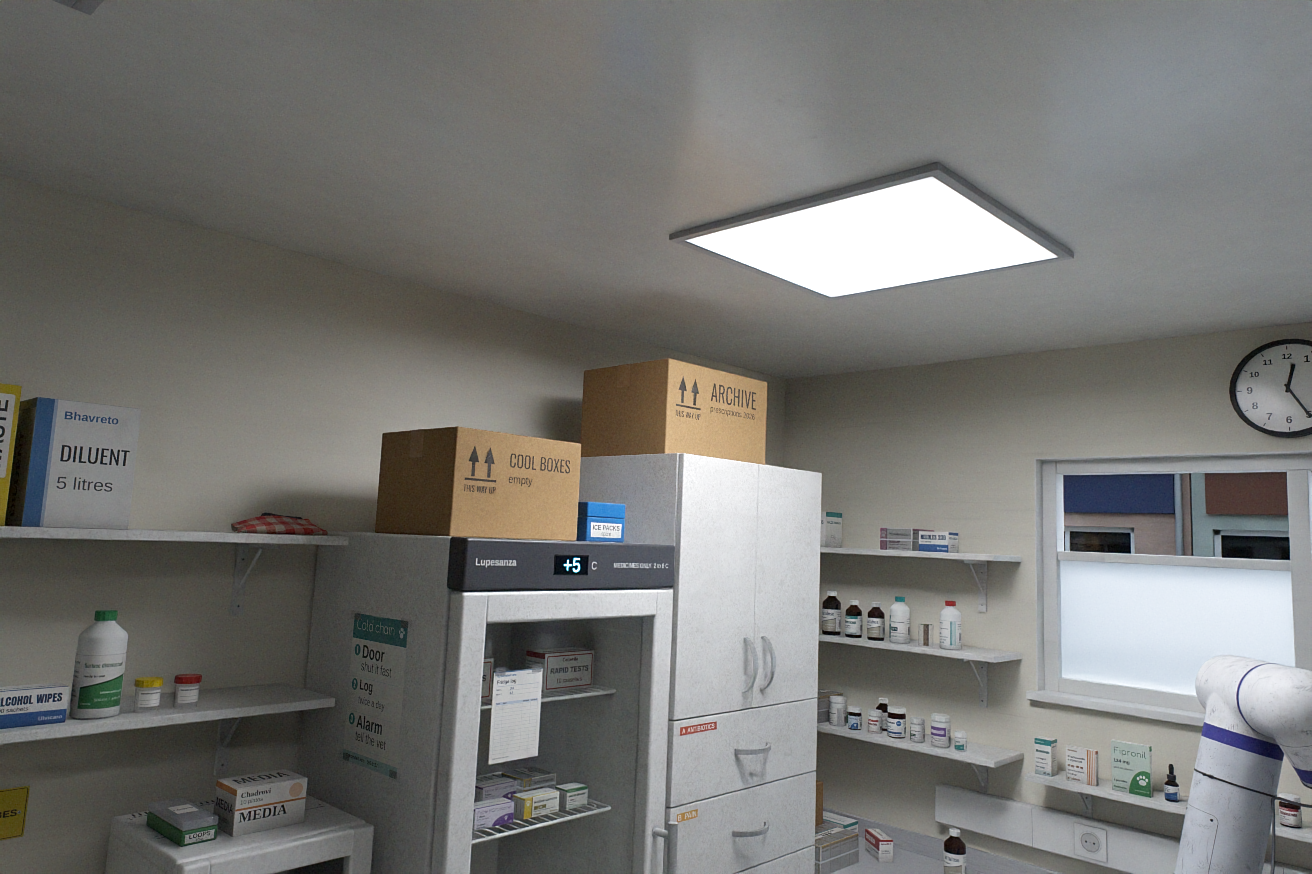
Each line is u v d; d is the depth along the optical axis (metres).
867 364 3.207
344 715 1.975
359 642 1.966
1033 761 2.778
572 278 2.292
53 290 1.819
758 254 2.003
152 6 1.168
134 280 1.923
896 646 2.902
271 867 1.619
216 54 1.277
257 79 1.342
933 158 1.509
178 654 1.948
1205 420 2.568
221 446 2.029
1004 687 2.860
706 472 2.271
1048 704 2.766
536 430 2.663
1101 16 1.102
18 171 1.750
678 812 2.139
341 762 1.961
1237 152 1.451
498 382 2.574
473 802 1.732
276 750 2.084
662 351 3.064
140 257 1.933
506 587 1.809
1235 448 2.512
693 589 2.215
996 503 2.940
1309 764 1.632
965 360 3.065
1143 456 2.669
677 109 1.374
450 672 1.734
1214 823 1.746
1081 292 2.236
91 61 1.316
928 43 1.171
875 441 3.261
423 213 1.870
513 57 1.246
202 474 1.998
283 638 2.107
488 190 1.729
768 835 2.374
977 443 3.004
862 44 1.179
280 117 1.462
